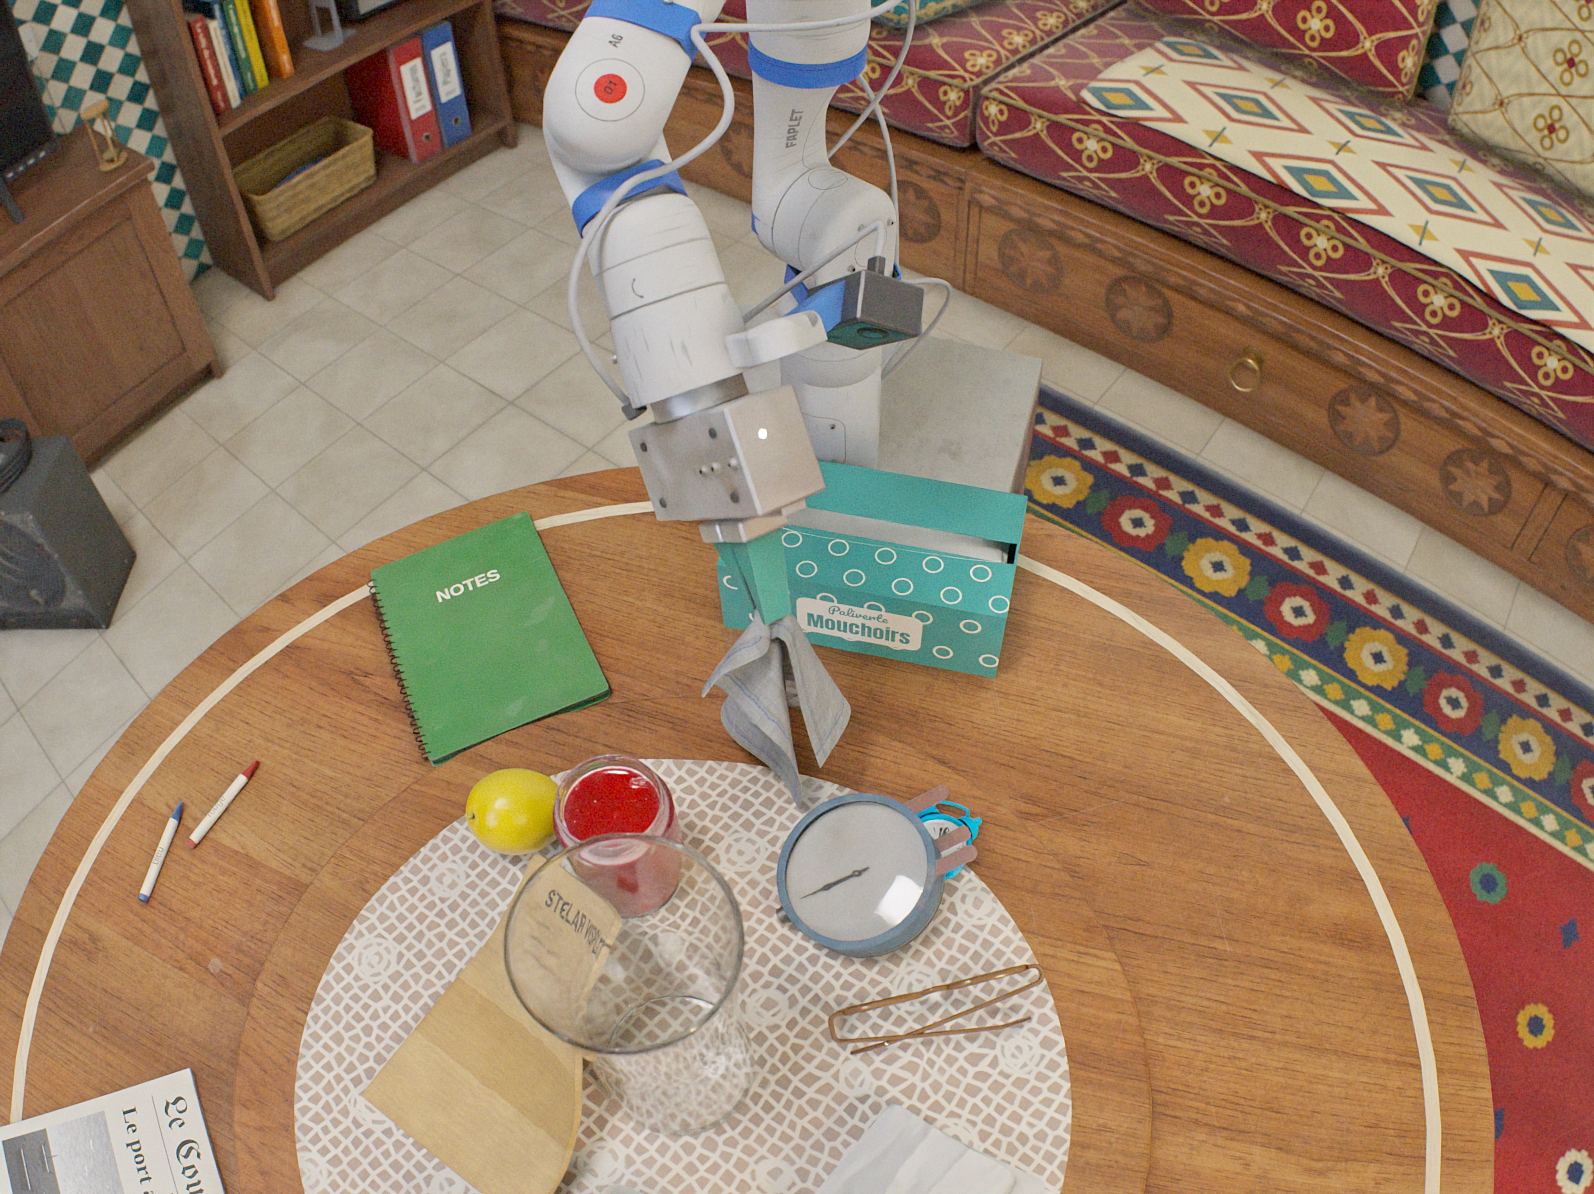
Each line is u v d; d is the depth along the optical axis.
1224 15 1.778
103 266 1.699
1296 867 0.760
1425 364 1.547
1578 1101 1.075
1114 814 0.799
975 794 0.782
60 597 1.646
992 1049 0.665
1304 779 0.806
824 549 0.868
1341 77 1.723
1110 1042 0.662
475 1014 0.683
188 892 0.772
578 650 0.895
